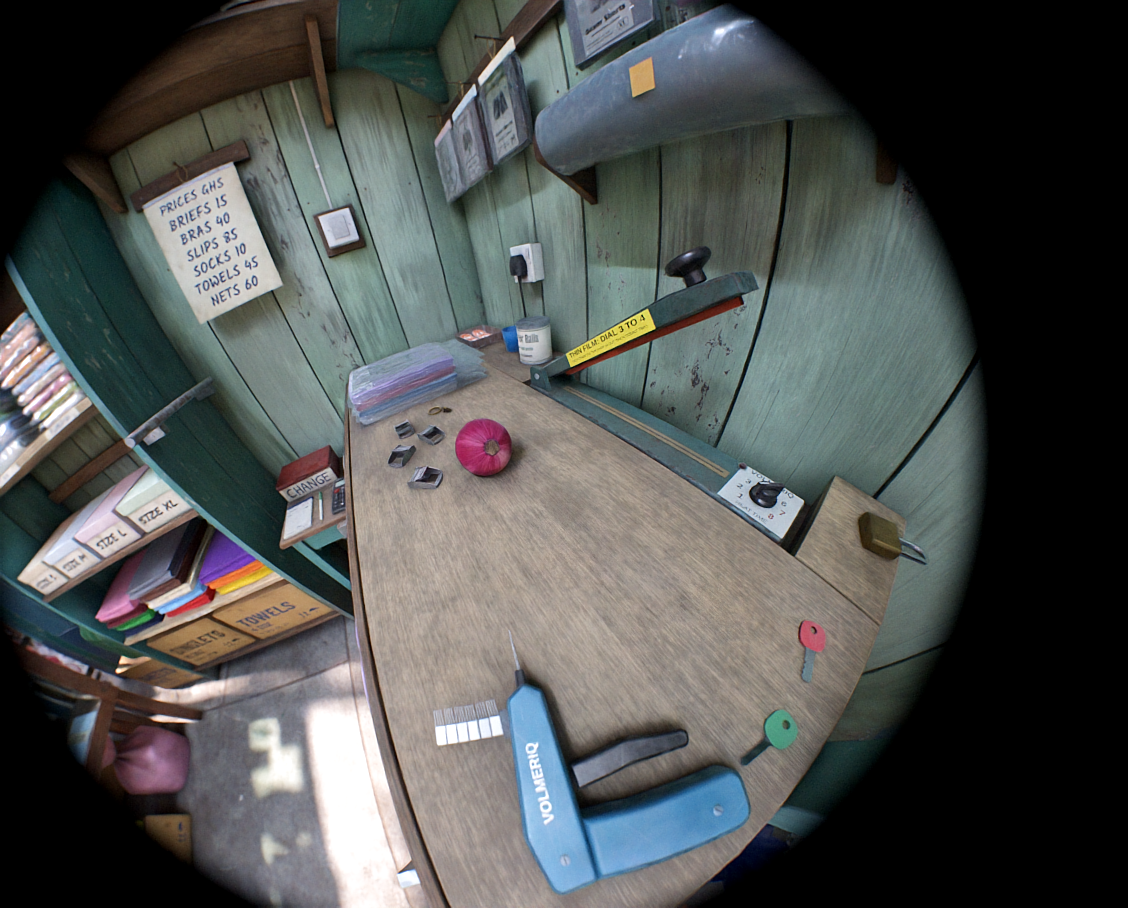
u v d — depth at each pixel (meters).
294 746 0.620
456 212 0.698
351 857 0.352
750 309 0.240
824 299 0.162
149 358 0.434
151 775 0.346
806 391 0.215
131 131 0.202
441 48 0.354
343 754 0.608
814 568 0.150
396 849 0.380
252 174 0.426
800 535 0.198
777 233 0.174
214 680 0.807
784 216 0.158
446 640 0.199
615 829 0.071
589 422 0.388
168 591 0.543
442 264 0.772
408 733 0.146
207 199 0.382
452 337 0.919
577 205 0.384
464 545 0.271
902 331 0.104
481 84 0.313
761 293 0.220
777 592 0.151
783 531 0.186
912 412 0.113
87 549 0.368
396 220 0.648
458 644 0.194
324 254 0.618
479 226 0.678
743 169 0.164
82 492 0.511
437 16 0.261
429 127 0.528
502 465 0.318
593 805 0.093
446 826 0.096
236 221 0.442
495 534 0.273
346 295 0.702
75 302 0.235
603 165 0.301
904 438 0.125
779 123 0.107
